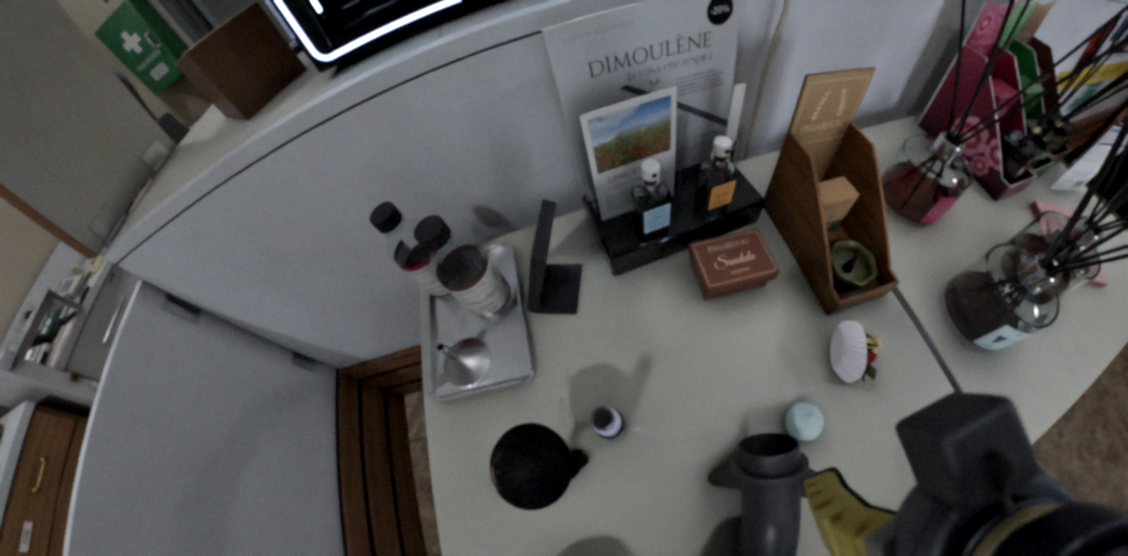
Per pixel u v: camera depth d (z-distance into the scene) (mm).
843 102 291
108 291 712
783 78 408
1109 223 175
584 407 341
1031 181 327
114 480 229
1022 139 301
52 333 569
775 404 305
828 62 394
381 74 287
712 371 335
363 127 326
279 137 297
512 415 349
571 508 292
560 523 286
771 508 215
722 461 289
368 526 643
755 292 369
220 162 288
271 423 534
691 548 254
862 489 244
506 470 195
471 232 516
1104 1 280
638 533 270
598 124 293
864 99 467
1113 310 224
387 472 787
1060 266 173
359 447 732
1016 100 310
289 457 541
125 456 256
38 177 198
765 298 363
